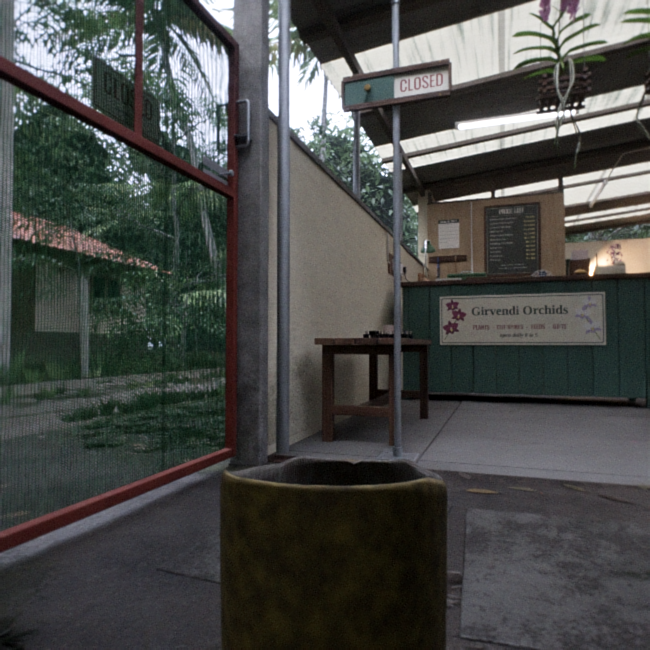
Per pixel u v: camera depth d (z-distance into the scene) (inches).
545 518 48.30
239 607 6.30
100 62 48.54
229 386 69.48
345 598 5.93
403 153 192.69
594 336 136.40
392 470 10.38
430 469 67.69
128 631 29.49
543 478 63.13
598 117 181.47
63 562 38.83
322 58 135.34
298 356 87.99
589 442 86.38
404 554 6.12
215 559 39.06
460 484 60.45
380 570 5.99
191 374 62.05
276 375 79.40
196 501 53.88
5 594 33.87
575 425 104.55
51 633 29.27
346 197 116.27
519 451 79.08
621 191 287.66
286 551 6.03
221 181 69.15
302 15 117.90
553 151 216.68
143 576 36.47
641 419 112.97
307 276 92.50
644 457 74.90
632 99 175.61
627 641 28.28
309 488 6.01
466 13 122.62
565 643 28.09
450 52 137.57
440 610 6.94
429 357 151.01
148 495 55.99
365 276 131.49
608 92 169.38
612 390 134.99
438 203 239.89
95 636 28.98
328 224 104.01
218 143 68.61
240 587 6.29
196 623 30.34
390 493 6.05
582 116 180.79
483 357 145.97
